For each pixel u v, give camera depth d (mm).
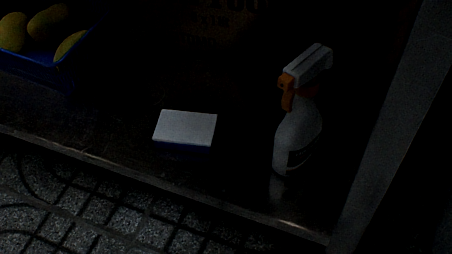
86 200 957
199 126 745
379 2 947
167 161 750
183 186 716
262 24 768
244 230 861
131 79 881
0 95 912
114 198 949
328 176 687
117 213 926
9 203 982
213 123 744
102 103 854
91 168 1006
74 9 1009
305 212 657
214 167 729
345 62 824
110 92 868
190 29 842
